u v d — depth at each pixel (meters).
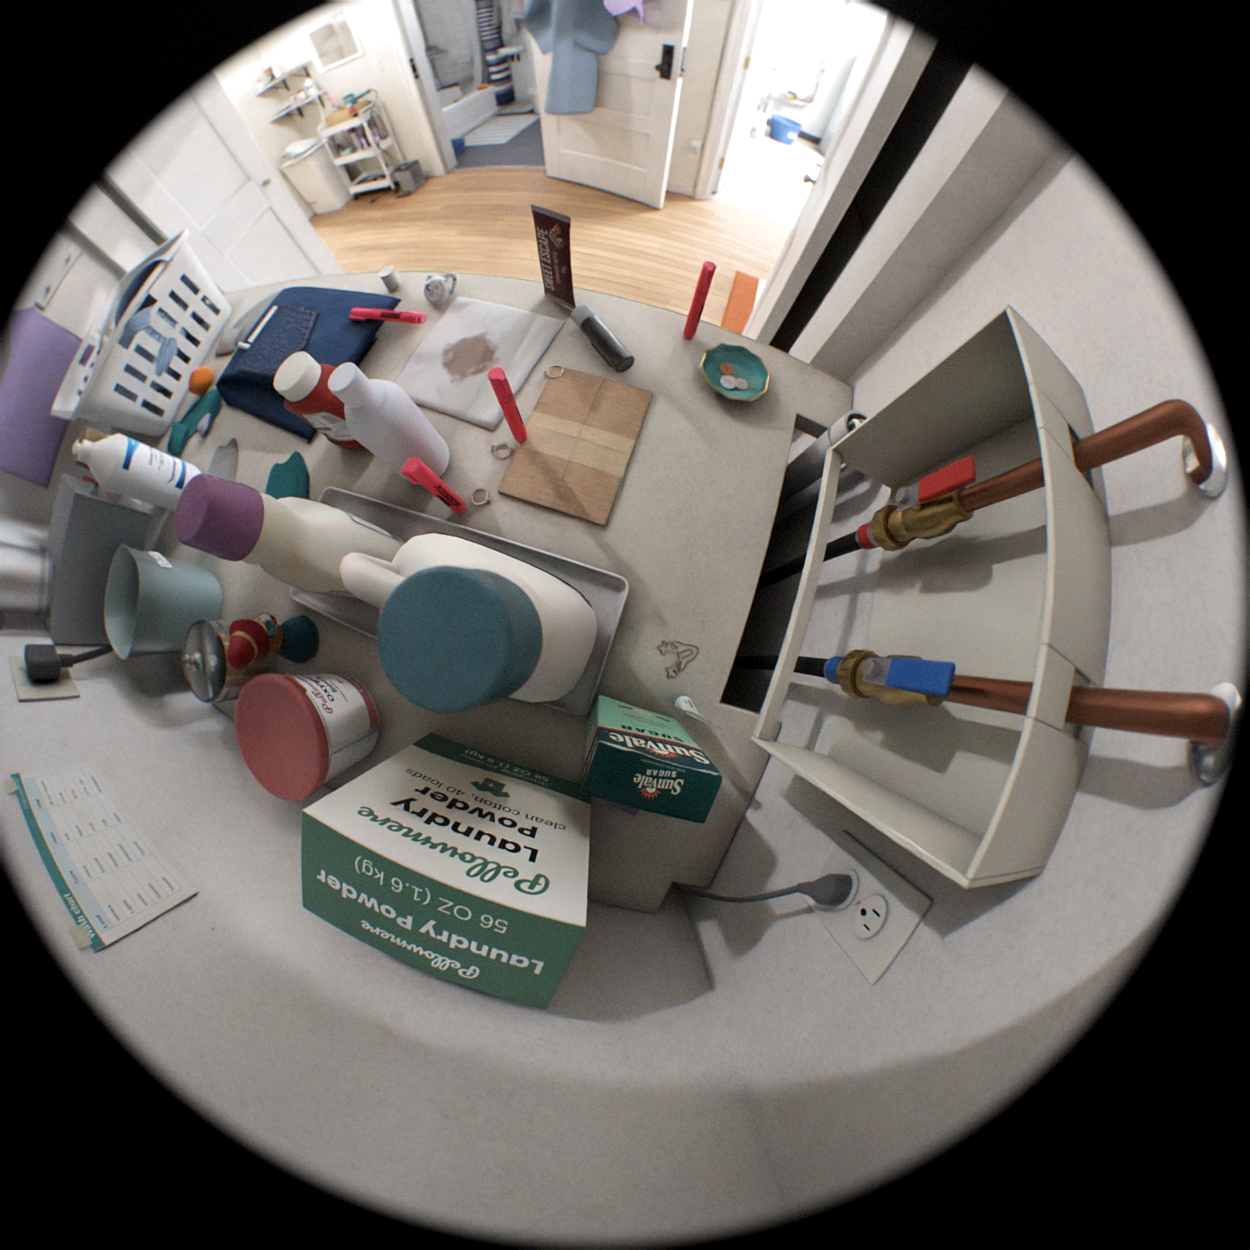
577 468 0.436
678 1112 0.112
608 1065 0.163
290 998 0.120
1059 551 0.081
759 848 0.352
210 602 0.401
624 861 0.409
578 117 1.015
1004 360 0.124
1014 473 0.133
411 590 0.138
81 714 0.171
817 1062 0.109
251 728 0.291
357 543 0.314
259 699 0.293
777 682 0.304
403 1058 0.119
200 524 0.157
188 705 0.373
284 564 0.257
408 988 0.190
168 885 0.127
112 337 0.194
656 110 0.849
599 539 0.435
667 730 0.333
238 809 0.278
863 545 0.300
